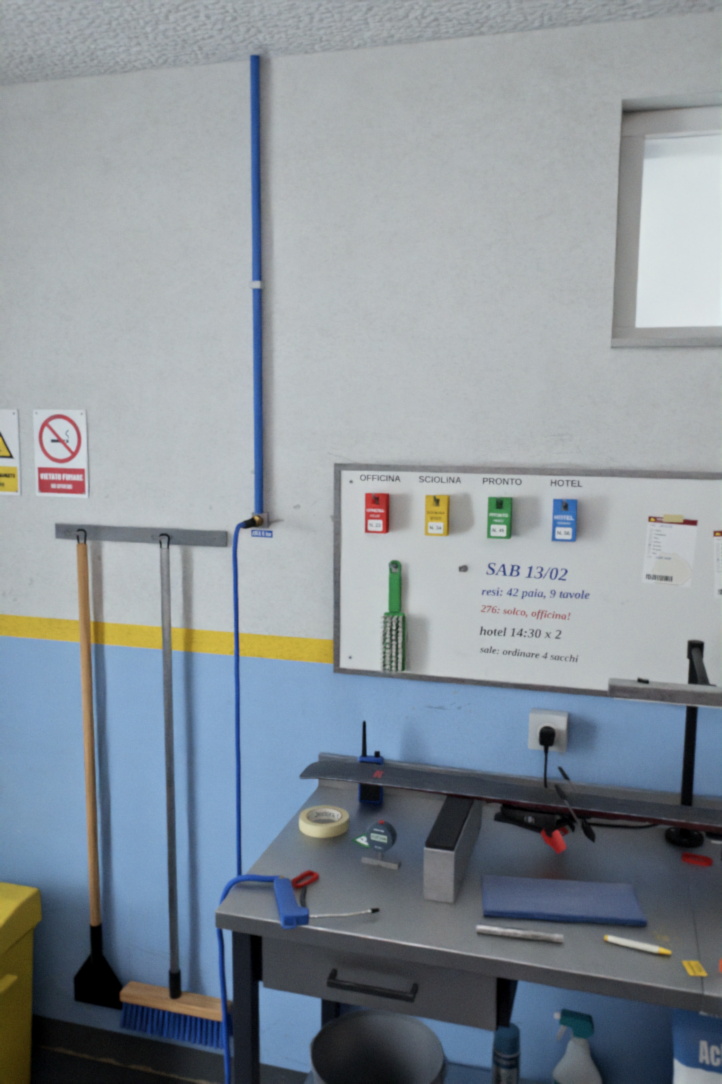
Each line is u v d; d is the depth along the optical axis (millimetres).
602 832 2041
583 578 2043
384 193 2066
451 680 2154
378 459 2152
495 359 2048
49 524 2421
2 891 2435
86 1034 2611
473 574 2110
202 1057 2513
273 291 2168
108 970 2520
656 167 2016
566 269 1981
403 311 2090
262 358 2198
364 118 2056
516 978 1567
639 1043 2167
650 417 1974
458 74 1989
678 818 1834
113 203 2250
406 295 2083
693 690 1626
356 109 2059
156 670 2391
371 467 2139
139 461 2324
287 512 2232
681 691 1631
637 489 1986
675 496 1966
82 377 2337
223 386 2235
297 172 2114
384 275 2091
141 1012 2468
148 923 2503
